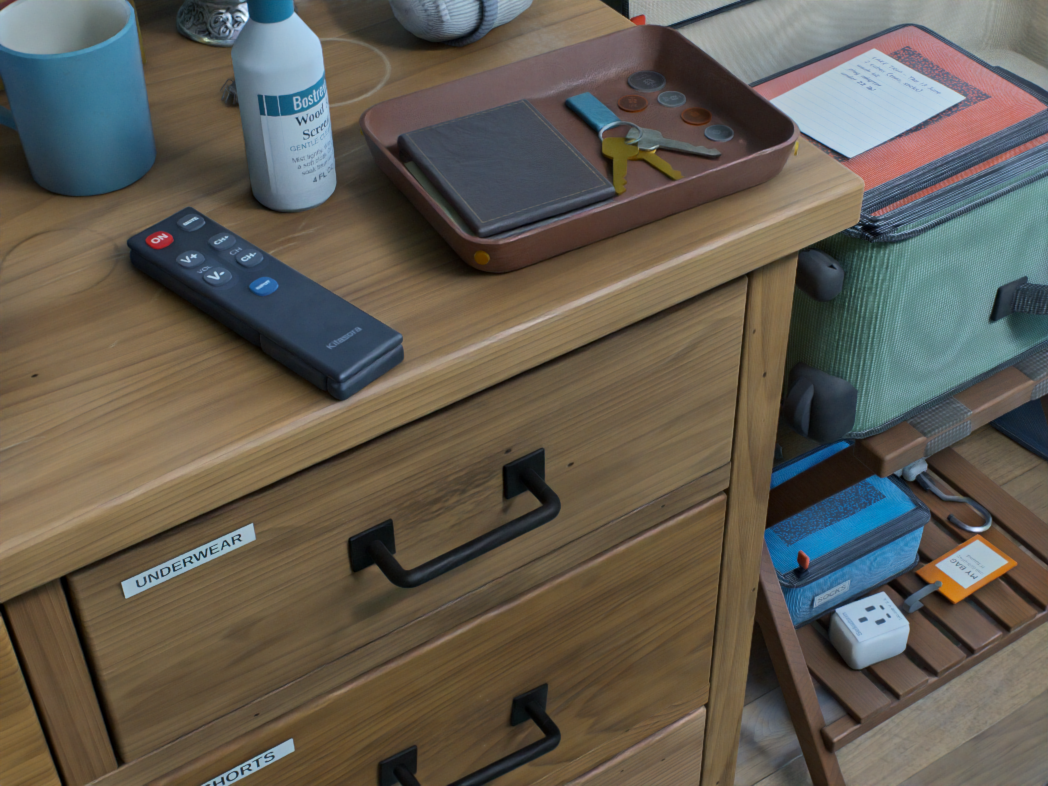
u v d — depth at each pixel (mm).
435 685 1040
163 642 872
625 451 1013
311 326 825
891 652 1620
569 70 1020
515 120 966
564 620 1082
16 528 747
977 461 1999
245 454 789
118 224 928
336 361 804
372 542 919
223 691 923
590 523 1036
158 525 783
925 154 1337
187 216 897
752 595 1214
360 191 949
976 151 1343
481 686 1070
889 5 1504
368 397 817
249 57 871
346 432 821
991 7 1590
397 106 972
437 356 835
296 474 861
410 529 937
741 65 1435
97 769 906
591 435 984
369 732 1028
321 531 894
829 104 1380
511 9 1065
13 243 916
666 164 955
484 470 945
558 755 1178
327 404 809
